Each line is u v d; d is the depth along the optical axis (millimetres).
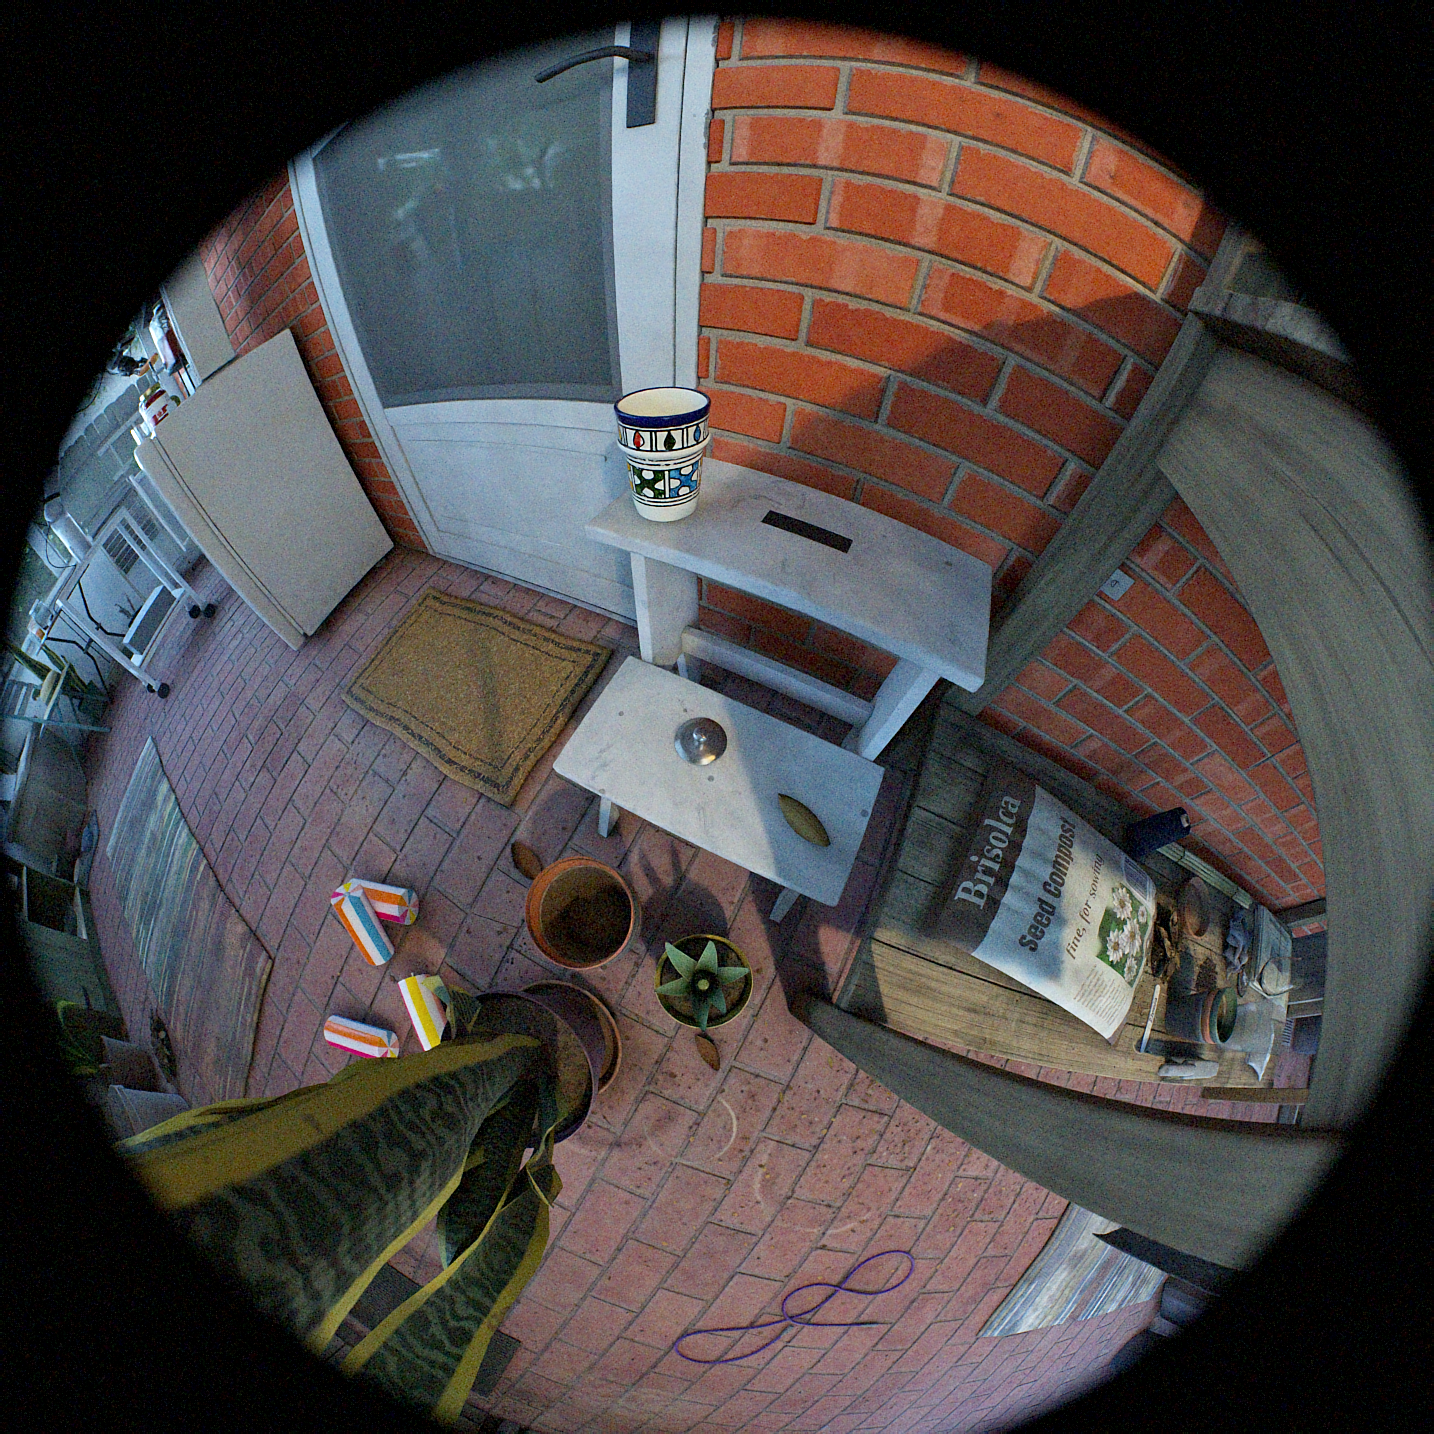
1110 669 457
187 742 703
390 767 758
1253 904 485
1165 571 305
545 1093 361
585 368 427
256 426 389
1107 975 394
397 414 569
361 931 521
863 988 449
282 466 523
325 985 541
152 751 648
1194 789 496
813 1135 535
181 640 885
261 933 549
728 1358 257
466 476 707
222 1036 392
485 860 702
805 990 651
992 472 354
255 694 805
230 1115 79
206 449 295
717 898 711
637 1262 389
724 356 362
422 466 714
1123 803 641
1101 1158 74
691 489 347
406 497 826
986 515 400
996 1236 392
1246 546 109
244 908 559
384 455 694
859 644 691
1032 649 467
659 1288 360
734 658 654
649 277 288
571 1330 268
